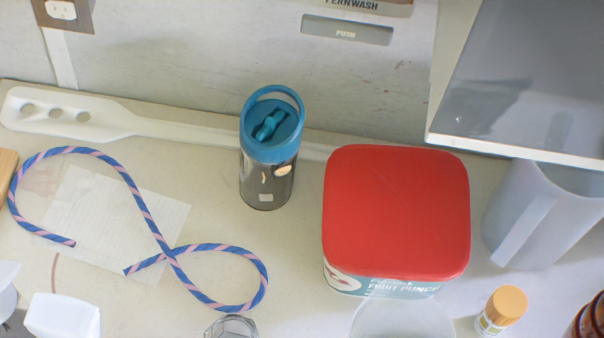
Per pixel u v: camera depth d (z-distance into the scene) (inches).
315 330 41.72
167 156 45.50
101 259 43.24
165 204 44.38
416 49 38.86
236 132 45.61
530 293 42.34
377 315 41.98
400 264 38.54
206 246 43.05
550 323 41.74
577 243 43.34
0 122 46.40
